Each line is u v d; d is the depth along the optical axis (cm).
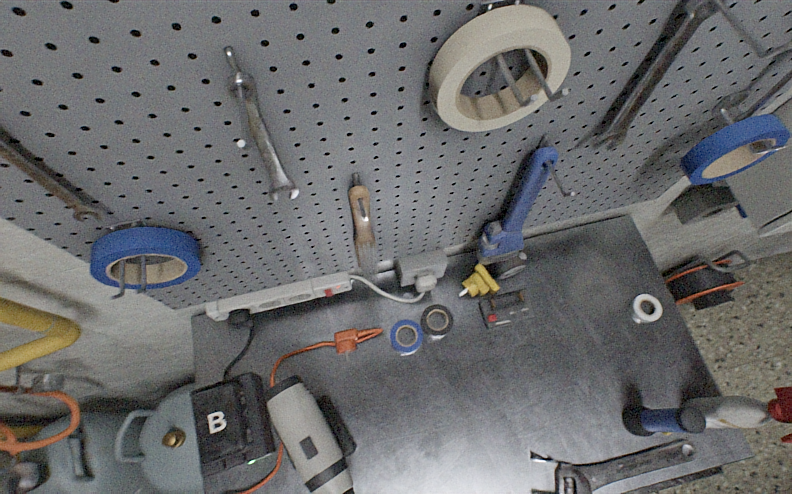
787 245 191.4
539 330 88.4
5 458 160.2
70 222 46.4
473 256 94.3
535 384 84.5
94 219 47.0
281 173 43.7
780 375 172.5
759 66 51.6
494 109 41.2
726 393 169.7
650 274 93.0
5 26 26.9
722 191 92.5
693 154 58.0
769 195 73.4
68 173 39.6
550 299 90.9
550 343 87.5
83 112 33.9
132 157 39.8
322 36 32.9
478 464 79.3
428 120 45.5
